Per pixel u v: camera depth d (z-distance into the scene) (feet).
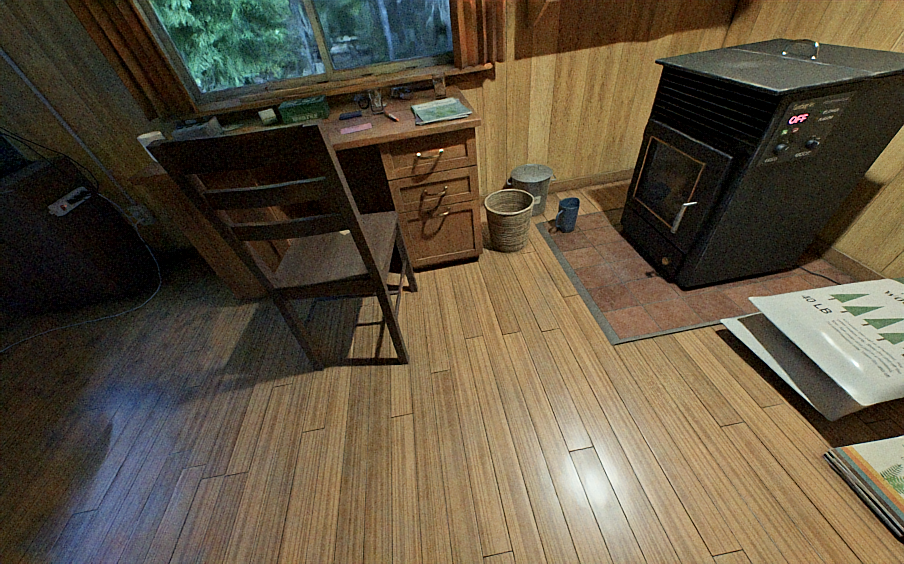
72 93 5.009
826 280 4.655
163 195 4.266
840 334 3.195
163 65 4.759
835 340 3.179
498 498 3.209
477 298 5.241
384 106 5.096
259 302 5.785
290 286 3.618
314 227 3.015
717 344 4.156
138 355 5.181
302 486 3.497
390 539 3.070
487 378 4.181
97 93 5.053
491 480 3.331
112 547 3.283
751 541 2.773
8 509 3.672
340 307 5.455
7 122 5.125
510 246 5.860
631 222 5.621
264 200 2.758
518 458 3.453
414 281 5.352
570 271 5.412
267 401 4.303
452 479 3.381
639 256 5.470
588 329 4.555
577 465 3.343
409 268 5.150
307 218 2.984
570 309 4.855
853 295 3.471
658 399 3.737
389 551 3.005
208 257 4.966
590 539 2.903
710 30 5.735
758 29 5.290
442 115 4.262
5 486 3.871
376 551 3.016
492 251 6.085
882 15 3.928
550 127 6.447
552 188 7.319
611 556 2.807
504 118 6.202
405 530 3.108
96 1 4.236
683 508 2.988
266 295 5.822
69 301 5.997
